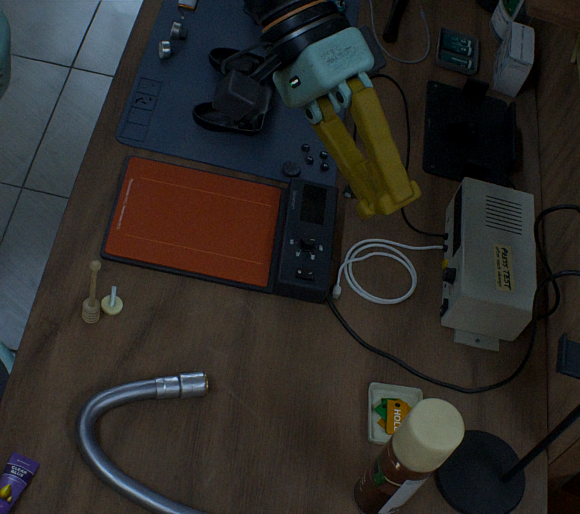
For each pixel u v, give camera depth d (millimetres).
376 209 700
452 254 1198
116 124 1249
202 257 1147
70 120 2210
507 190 1230
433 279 1219
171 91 1300
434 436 866
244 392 1069
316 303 1159
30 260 1971
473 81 1403
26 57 2296
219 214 1189
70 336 1059
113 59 2352
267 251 1174
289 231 1168
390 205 694
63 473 966
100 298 1095
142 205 1171
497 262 1156
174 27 1342
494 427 1114
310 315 1147
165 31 1366
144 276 1126
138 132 1245
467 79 1403
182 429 1026
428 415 877
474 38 1499
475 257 1153
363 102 666
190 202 1190
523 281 1149
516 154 1330
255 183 1230
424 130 1365
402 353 1145
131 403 1030
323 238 1174
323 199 1208
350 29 670
